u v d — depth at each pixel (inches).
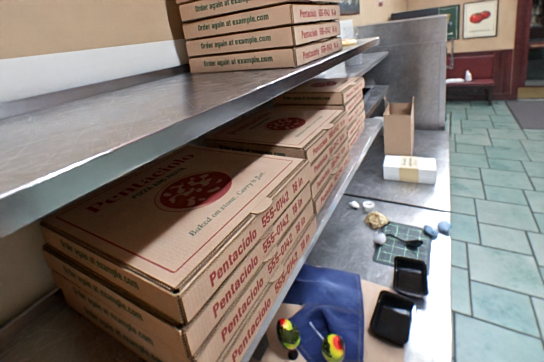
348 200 67.89
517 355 64.12
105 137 13.25
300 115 42.17
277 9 27.71
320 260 51.63
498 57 223.96
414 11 161.00
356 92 49.95
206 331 16.38
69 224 22.30
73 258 21.26
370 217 59.02
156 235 19.56
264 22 28.80
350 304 42.52
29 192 9.24
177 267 16.48
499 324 70.79
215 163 29.72
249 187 24.10
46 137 14.71
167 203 23.38
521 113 198.13
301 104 48.22
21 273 23.83
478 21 223.75
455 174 136.98
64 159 11.04
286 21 27.59
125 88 30.38
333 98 44.84
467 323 71.99
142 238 19.45
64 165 10.41
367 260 50.23
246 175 26.25
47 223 23.07
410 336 37.47
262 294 21.30
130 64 31.73
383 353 35.88
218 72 33.49
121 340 20.86
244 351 19.13
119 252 18.39
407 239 53.54
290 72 25.65
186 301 15.04
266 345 38.79
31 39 24.19
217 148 33.77
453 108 227.21
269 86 21.66
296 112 43.97
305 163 27.32
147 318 16.65
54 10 25.57
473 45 229.92
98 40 28.83
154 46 34.30
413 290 43.58
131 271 16.88
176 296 14.81
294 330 35.85
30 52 24.14
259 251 20.88
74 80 26.99
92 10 28.30
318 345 37.61
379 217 58.31
